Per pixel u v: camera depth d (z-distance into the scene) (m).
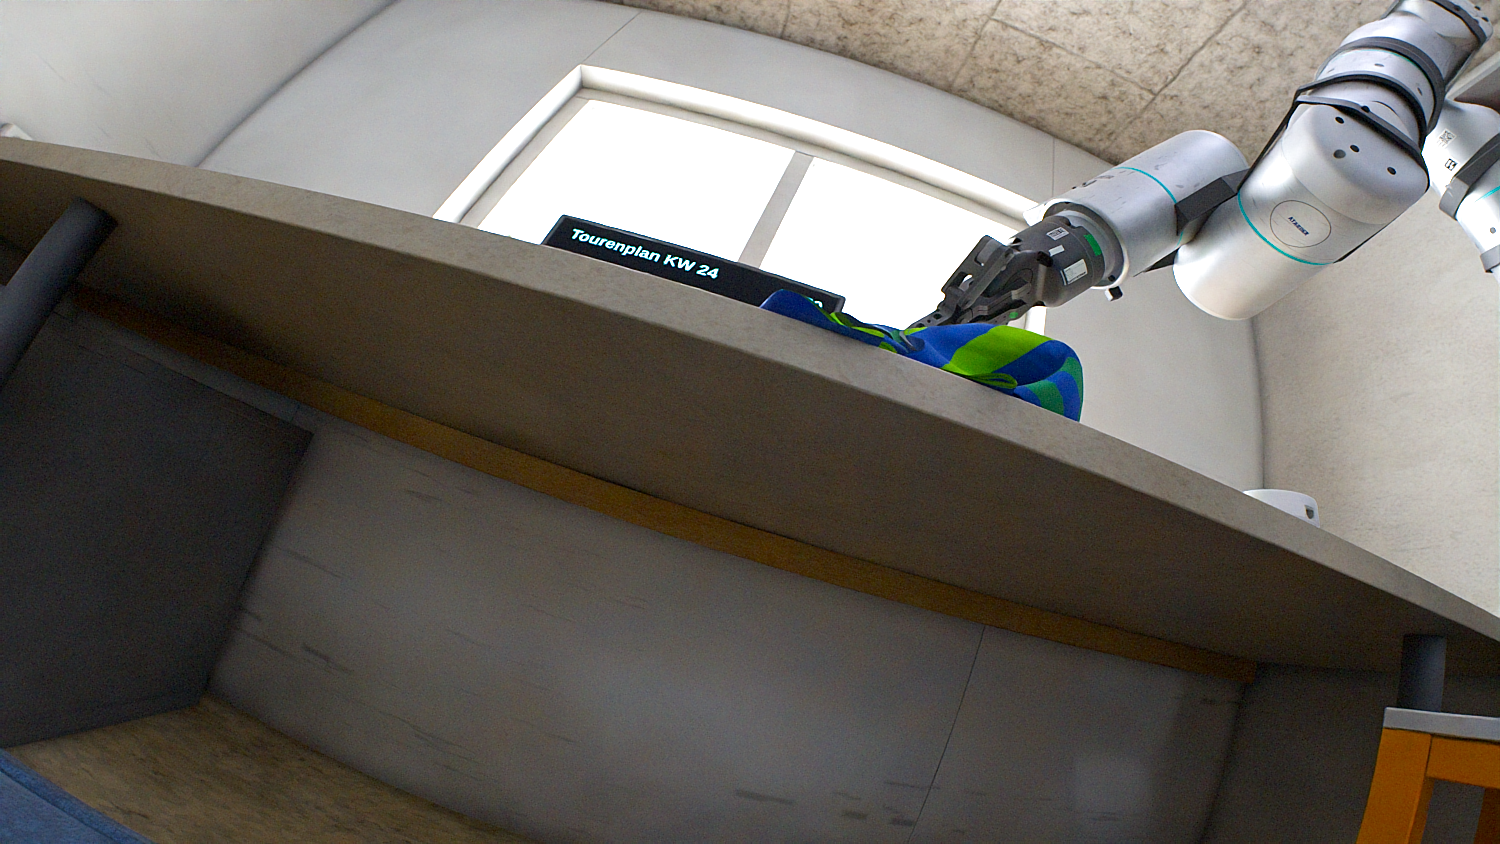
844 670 0.866
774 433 0.355
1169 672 0.938
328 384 0.858
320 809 0.546
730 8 1.306
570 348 0.311
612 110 1.329
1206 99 1.071
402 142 1.082
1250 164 1.186
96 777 0.349
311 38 1.093
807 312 0.276
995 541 0.474
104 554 0.434
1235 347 1.257
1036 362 0.292
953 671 0.888
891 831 0.783
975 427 0.253
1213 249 0.338
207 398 0.550
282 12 0.952
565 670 0.806
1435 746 0.173
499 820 0.708
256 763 0.569
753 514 0.746
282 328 0.521
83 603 0.407
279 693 0.708
